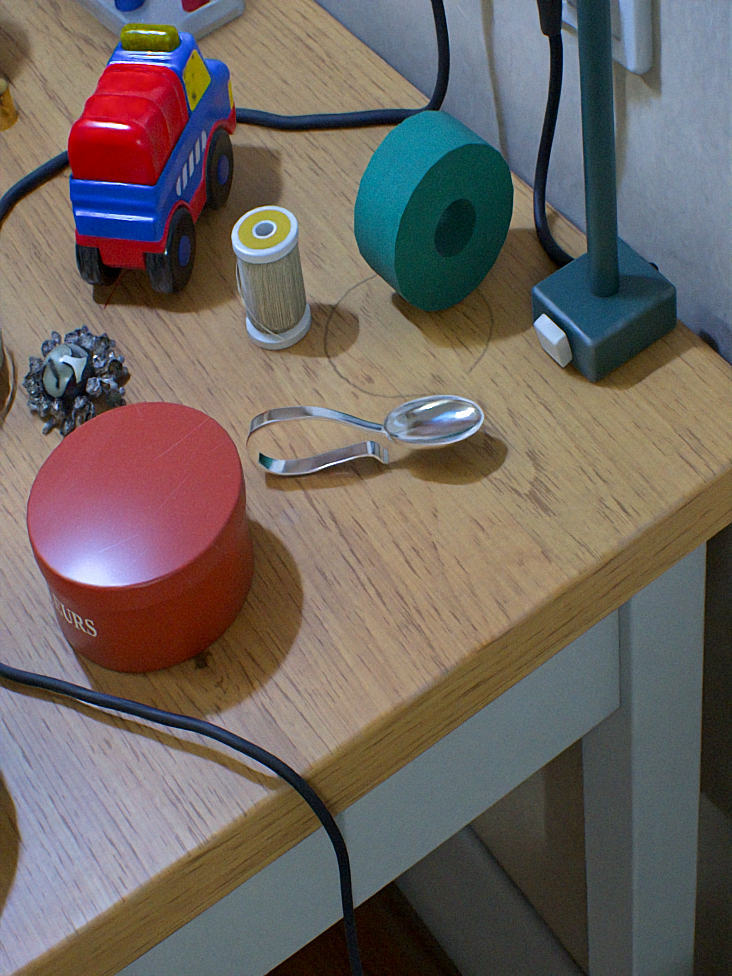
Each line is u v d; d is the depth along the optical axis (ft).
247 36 3.172
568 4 2.571
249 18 3.209
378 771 2.228
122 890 2.070
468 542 2.349
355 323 2.646
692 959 3.237
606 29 2.270
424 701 2.217
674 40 2.428
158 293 2.746
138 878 2.079
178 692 2.249
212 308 2.708
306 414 2.406
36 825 2.143
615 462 2.408
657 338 2.539
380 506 2.409
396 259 2.524
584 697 2.673
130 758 2.192
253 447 2.453
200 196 2.769
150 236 2.640
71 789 2.172
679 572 2.609
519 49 2.803
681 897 3.091
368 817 2.491
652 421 2.448
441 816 2.595
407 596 2.304
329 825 2.150
